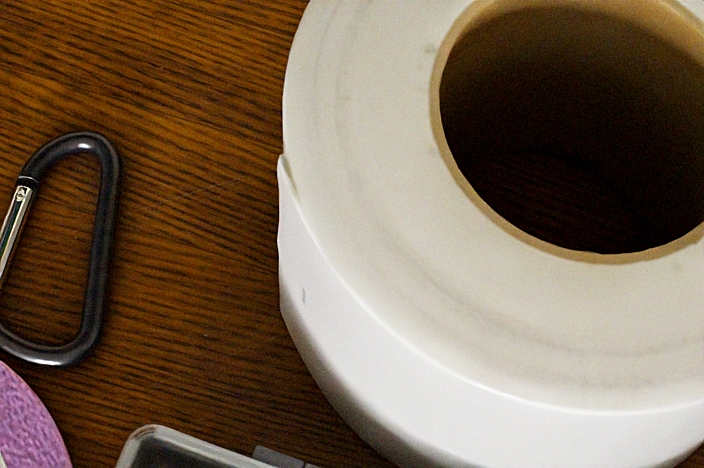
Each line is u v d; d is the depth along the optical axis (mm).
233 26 472
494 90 409
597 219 450
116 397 420
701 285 327
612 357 320
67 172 448
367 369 358
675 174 405
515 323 322
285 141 340
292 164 337
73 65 464
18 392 413
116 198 439
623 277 327
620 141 426
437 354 319
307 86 344
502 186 453
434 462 389
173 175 450
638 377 318
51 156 443
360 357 356
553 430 331
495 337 321
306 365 424
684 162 396
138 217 443
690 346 321
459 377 318
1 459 404
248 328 431
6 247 430
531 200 451
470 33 362
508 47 387
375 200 333
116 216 437
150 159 451
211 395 422
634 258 329
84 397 420
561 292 325
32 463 405
